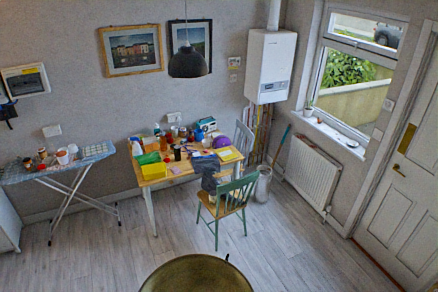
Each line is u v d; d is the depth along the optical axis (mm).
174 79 2489
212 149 2550
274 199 3025
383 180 2102
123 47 2132
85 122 2330
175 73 1717
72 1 1797
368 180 2142
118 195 2902
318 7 2280
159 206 2893
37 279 2083
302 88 2727
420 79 1611
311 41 2452
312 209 2902
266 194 2873
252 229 2656
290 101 2902
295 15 2508
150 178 2140
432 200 1729
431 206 1743
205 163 2339
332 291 2098
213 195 2277
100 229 2597
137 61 2244
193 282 1939
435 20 1386
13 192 2344
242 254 2409
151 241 2503
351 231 2513
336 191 2547
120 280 2149
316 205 2721
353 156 2260
